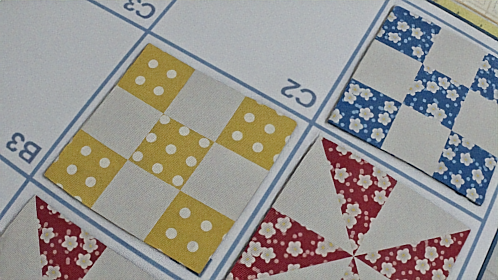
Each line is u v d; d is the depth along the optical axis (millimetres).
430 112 478
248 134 461
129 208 430
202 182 442
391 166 458
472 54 506
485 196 451
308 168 451
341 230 431
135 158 448
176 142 454
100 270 408
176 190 439
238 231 429
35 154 446
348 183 447
